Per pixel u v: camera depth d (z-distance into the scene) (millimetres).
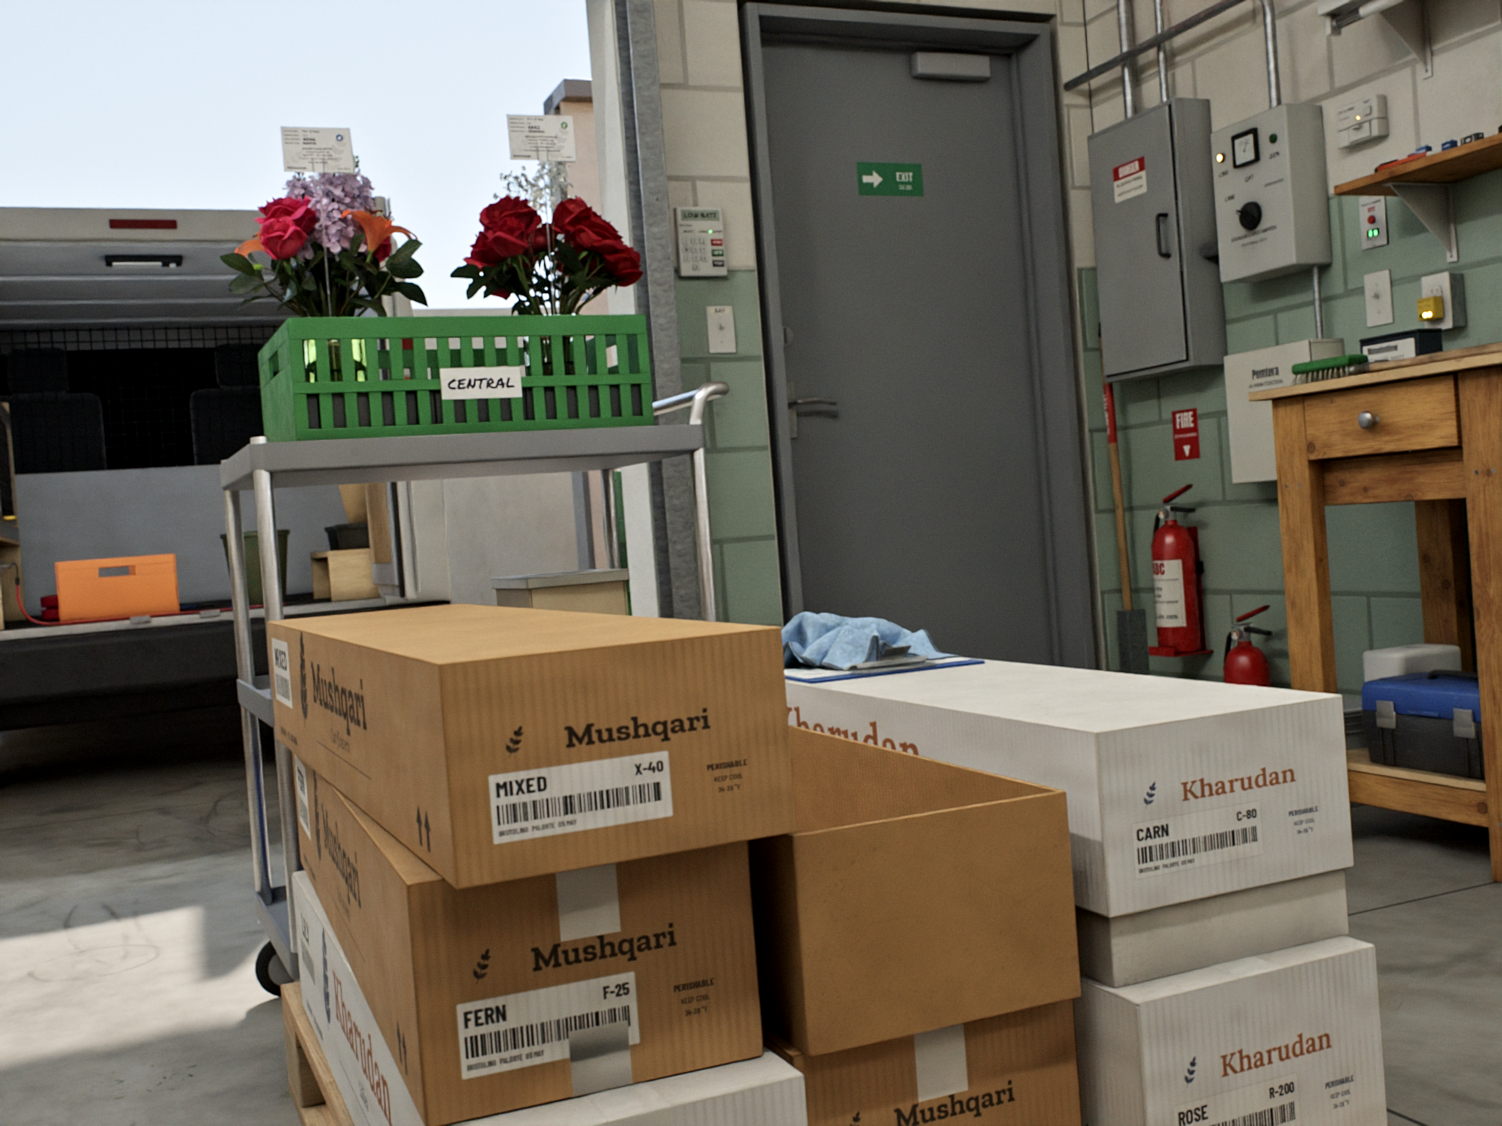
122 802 4607
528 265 2431
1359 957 1254
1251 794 1249
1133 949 1206
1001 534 4162
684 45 3666
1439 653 2981
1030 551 4198
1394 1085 1735
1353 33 3255
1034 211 4158
